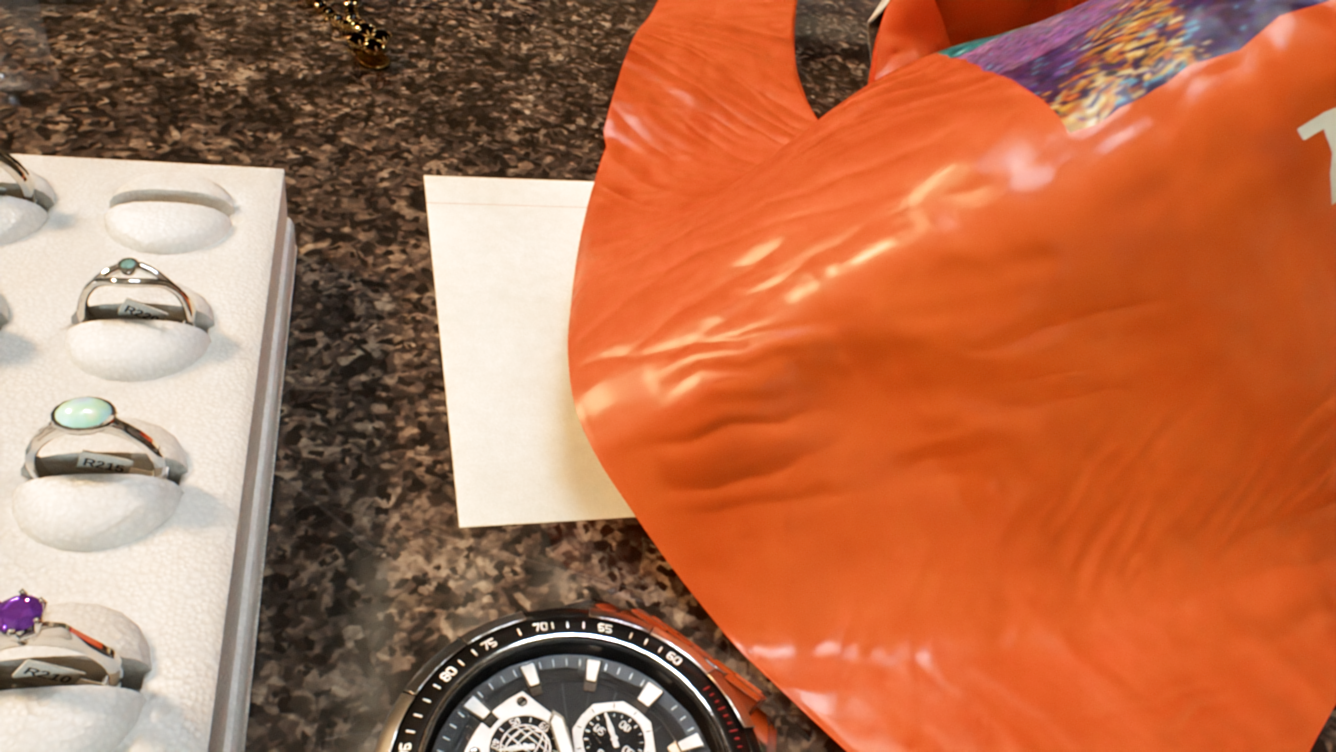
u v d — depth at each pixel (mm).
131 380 182
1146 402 205
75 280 198
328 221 269
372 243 266
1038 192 187
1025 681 200
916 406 199
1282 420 213
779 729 187
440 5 372
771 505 200
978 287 190
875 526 205
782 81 367
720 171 319
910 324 193
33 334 186
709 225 227
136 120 286
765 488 200
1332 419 217
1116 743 192
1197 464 214
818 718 187
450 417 227
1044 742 188
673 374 199
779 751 184
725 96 349
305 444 214
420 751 114
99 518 157
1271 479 220
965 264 189
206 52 319
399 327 245
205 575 157
